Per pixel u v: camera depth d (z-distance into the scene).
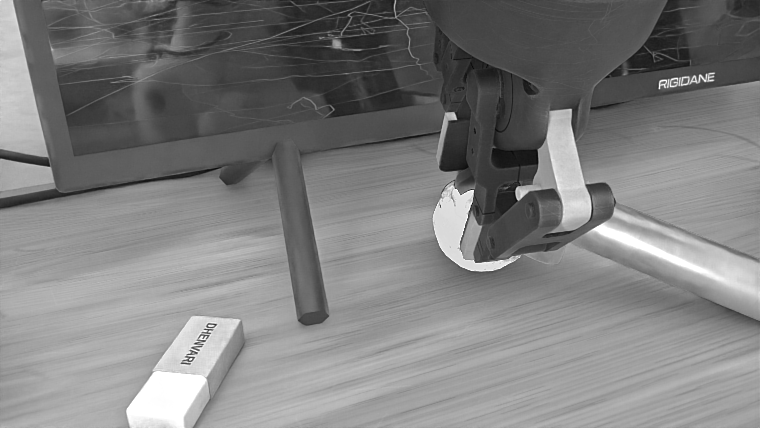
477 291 0.335
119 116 0.317
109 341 0.306
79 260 0.373
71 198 0.448
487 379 0.276
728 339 0.295
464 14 0.198
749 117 0.559
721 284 0.295
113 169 0.326
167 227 0.406
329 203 0.430
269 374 0.283
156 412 0.246
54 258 0.376
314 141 0.359
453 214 0.328
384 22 0.348
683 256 0.299
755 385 0.267
